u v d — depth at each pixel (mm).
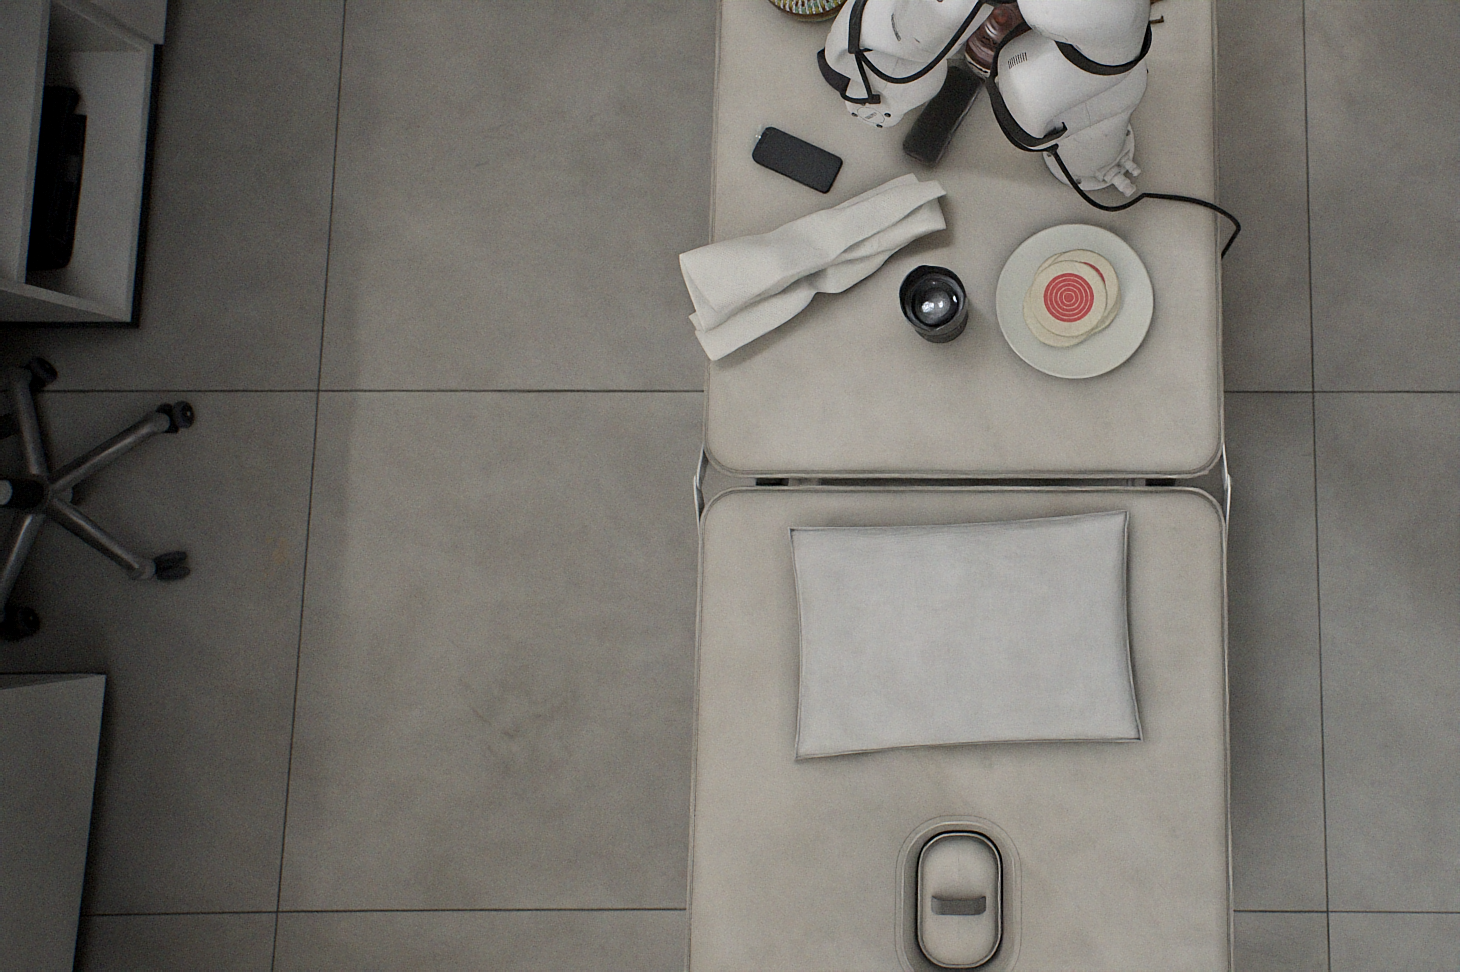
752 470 1806
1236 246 2466
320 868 2329
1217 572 1780
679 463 2418
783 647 1757
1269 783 2342
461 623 2382
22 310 2248
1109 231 1827
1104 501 1791
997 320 1811
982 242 1825
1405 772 2344
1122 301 1807
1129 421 1796
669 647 2376
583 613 2384
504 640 2378
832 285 1782
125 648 2379
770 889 1718
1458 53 2512
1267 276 2459
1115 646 1701
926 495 1796
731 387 1807
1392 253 2463
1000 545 1707
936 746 1739
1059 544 1710
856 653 1682
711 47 2519
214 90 2511
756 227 1833
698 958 1717
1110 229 1827
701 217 2476
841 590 1693
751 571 1772
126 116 2382
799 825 1727
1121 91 1544
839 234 1747
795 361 1805
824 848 1723
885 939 1709
